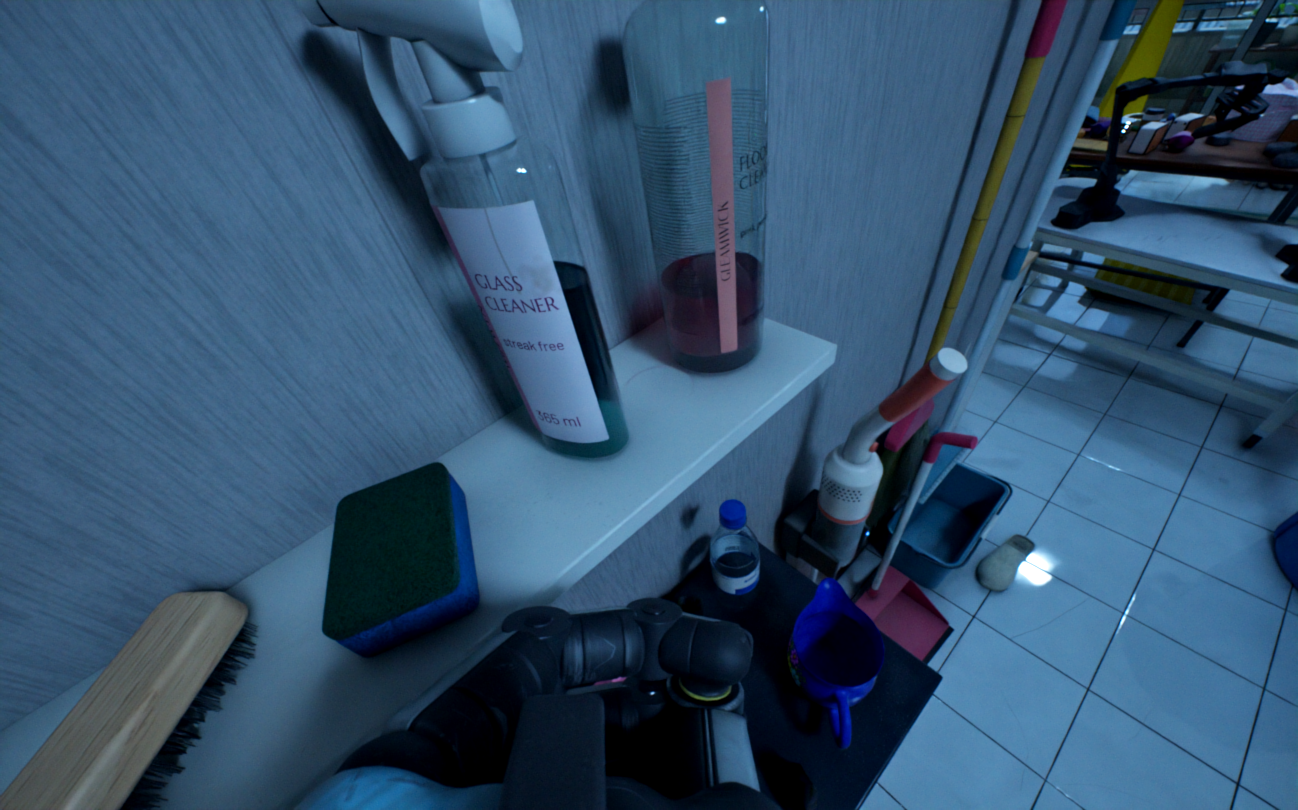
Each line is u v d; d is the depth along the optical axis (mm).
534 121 276
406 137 204
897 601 1520
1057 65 790
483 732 110
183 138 190
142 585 252
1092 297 2466
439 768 98
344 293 252
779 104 402
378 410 294
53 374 196
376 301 264
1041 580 1503
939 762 1222
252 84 195
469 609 243
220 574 276
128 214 189
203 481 249
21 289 180
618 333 400
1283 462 1664
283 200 219
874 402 982
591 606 586
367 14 165
